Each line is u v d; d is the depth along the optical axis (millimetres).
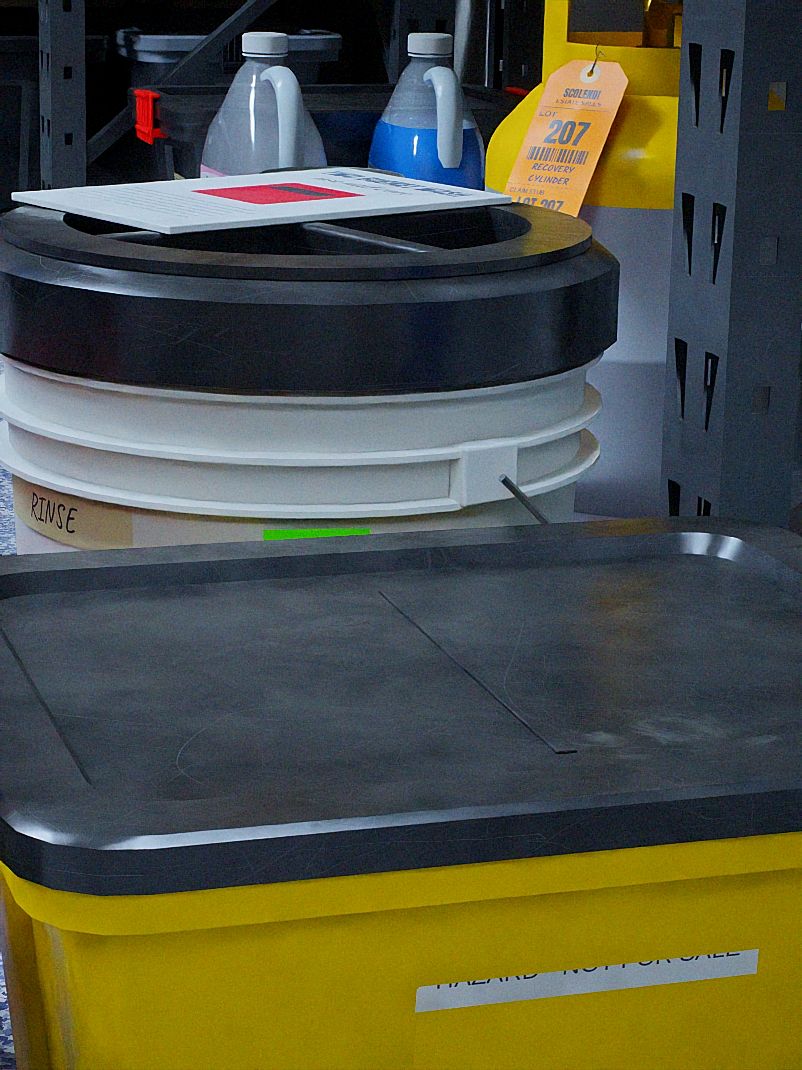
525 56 3250
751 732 947
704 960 923
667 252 1744
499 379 1202
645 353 1761
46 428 1231
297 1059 881
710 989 929
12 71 3363
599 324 1264
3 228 1272
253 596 1102
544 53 1817
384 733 937
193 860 818
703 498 1378
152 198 1342
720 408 1352
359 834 833
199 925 829
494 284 1196
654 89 1755
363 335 1167
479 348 1191
